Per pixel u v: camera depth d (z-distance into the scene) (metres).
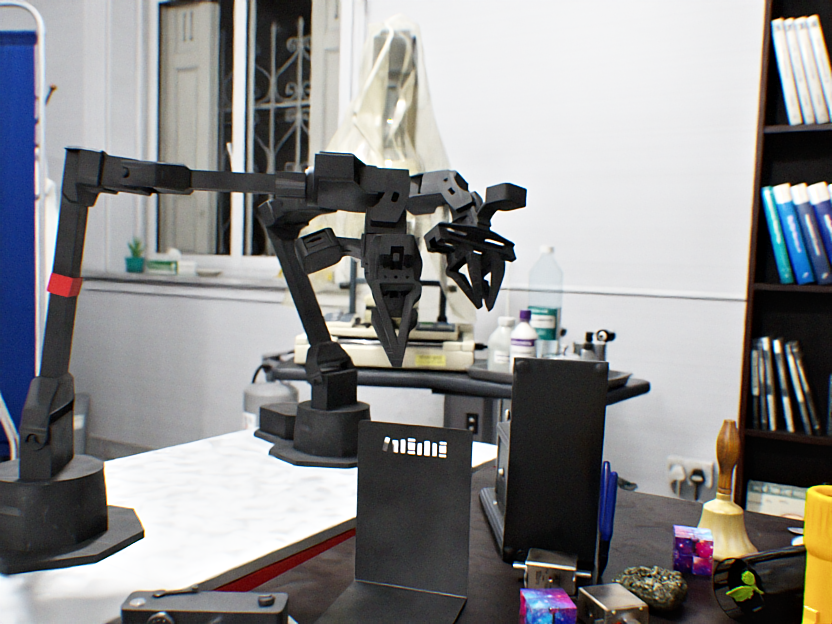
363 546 0.816
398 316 0.910
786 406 2.295
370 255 0.861
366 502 0.812
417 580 0.801
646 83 2.695
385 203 0.892
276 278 3.529
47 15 4.233
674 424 2.703
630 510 1.093
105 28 3.978
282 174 0.892
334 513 1.026
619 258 2.770
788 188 2.244
